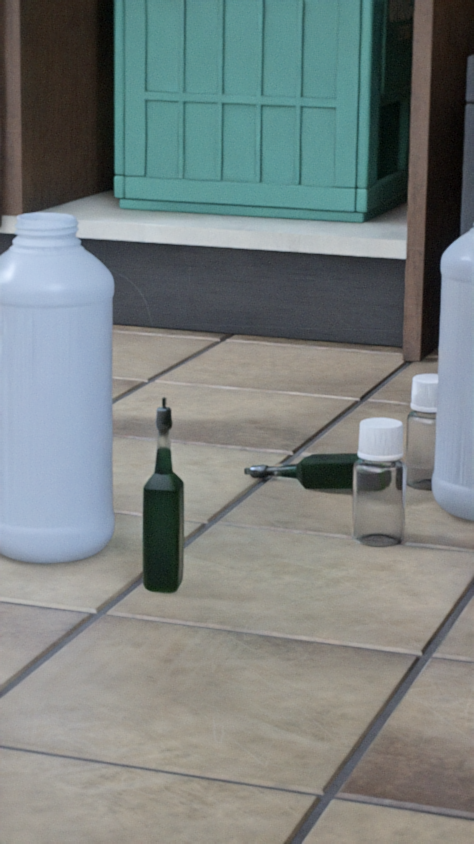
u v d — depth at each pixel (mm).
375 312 1983
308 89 1989
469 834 908
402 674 1104
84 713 1042
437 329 1977
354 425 1666
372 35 1955
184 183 2050
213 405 1730
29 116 2013
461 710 1054
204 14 2006
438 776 971
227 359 1920
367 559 1307
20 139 2000
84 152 2157
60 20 2065
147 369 1871
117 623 1179
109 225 1992
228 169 2035
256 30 1992
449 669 1113
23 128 2002
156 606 1210
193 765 979
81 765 977
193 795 945
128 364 1891
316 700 1065
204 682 1088
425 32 1843
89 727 1024
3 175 2015
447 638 1162
